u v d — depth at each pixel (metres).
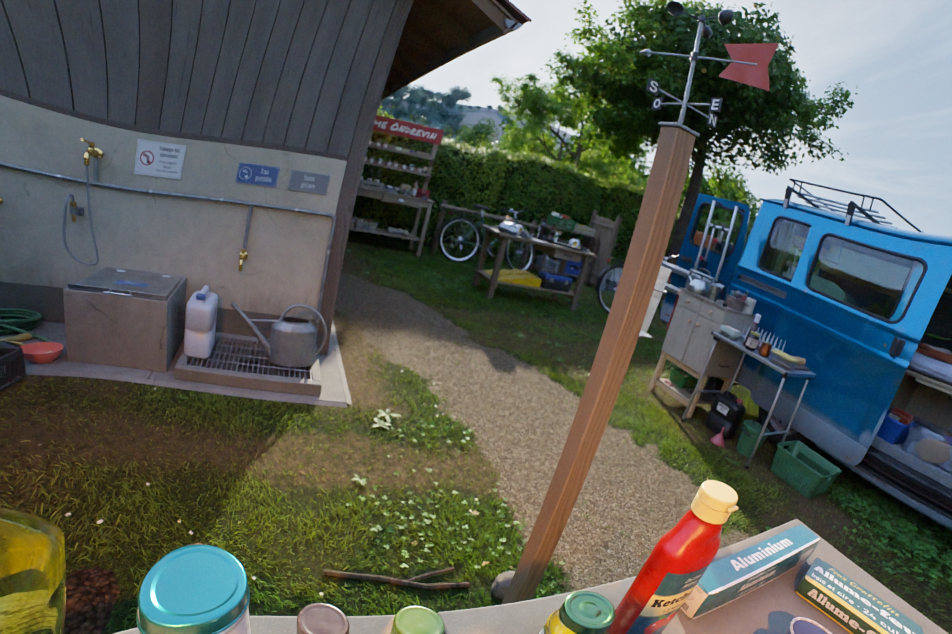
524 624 0.427
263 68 2.193
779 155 6.748
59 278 2.091
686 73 7.107
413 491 1.935
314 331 2.544
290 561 1.335
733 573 0.490
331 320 2.894
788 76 6.387
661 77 6.663
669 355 3.822
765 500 2.474
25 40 1.775
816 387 2.934
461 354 3.664
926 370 2.462
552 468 2.405
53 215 1.991
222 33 2.022
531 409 3.039
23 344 1.853
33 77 1.812
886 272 3.594
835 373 2.796
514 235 5.524
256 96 2.241
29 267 2.026
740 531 2.115
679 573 0.371
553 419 2.976
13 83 1.802
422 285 5.439
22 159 1.883
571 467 1.162
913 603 1.764
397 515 1.755
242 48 2.097
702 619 0.463
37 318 2.016
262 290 2.656
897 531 2.310
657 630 0.406
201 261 2.436
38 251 2.017
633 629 0.393
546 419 2.952
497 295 5.923
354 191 2.681
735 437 3.366
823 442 2.809
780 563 0.526
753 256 3.737
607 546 1.863
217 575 0.224
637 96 7.675
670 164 0.966
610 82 7.538
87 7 1.798
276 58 2.201
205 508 1.386
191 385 2.089
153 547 1.150
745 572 0.493
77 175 1.974
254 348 2.675
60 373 1.762
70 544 1.086
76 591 0.966
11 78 1.796
